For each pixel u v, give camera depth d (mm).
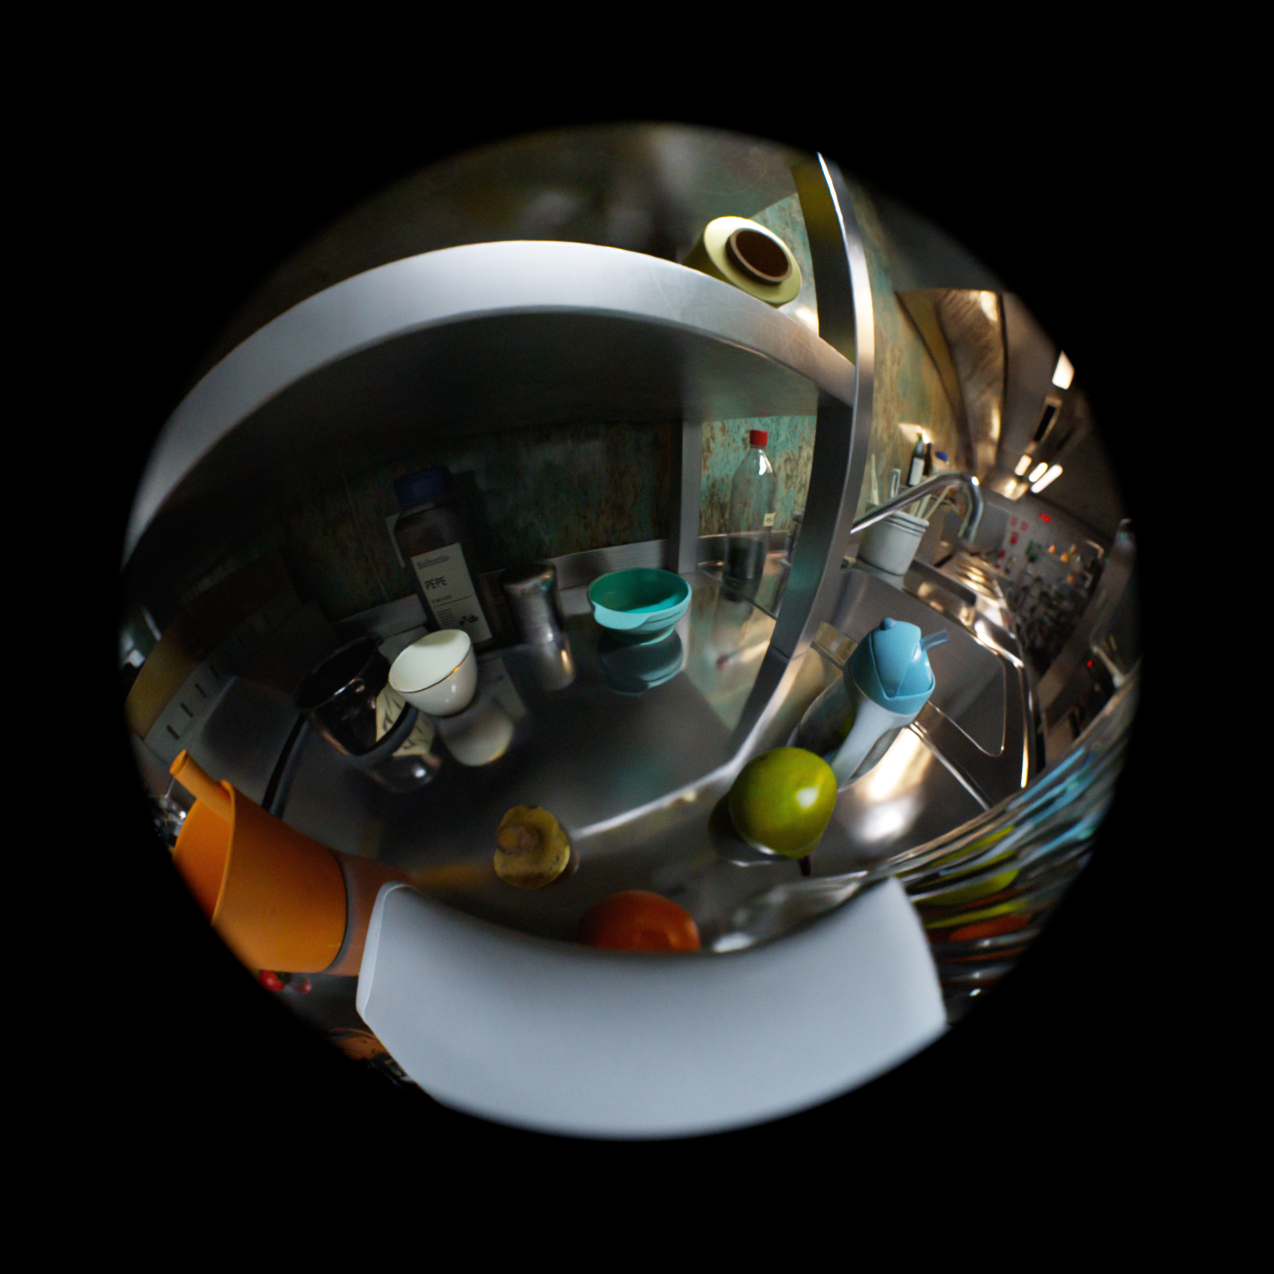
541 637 314
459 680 198
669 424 365
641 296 56
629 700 245
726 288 57
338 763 155
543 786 174
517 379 117
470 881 107
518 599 279
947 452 892
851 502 173
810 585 227
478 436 274
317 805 111
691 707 234
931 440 708
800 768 112
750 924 87
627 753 199
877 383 414
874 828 113
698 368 117
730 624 341
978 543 1104
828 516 185
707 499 475
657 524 467
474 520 339
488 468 307
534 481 345
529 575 273
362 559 280
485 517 344
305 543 211
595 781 179
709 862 125
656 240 113
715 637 319
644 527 461
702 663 282
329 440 81
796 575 241
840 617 632
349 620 296
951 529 697
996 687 195
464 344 59
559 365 107
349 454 128
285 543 188
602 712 234
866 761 134
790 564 524
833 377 100
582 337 77
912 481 654
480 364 83
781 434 441
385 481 244
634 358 106
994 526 887
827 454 161
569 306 52
